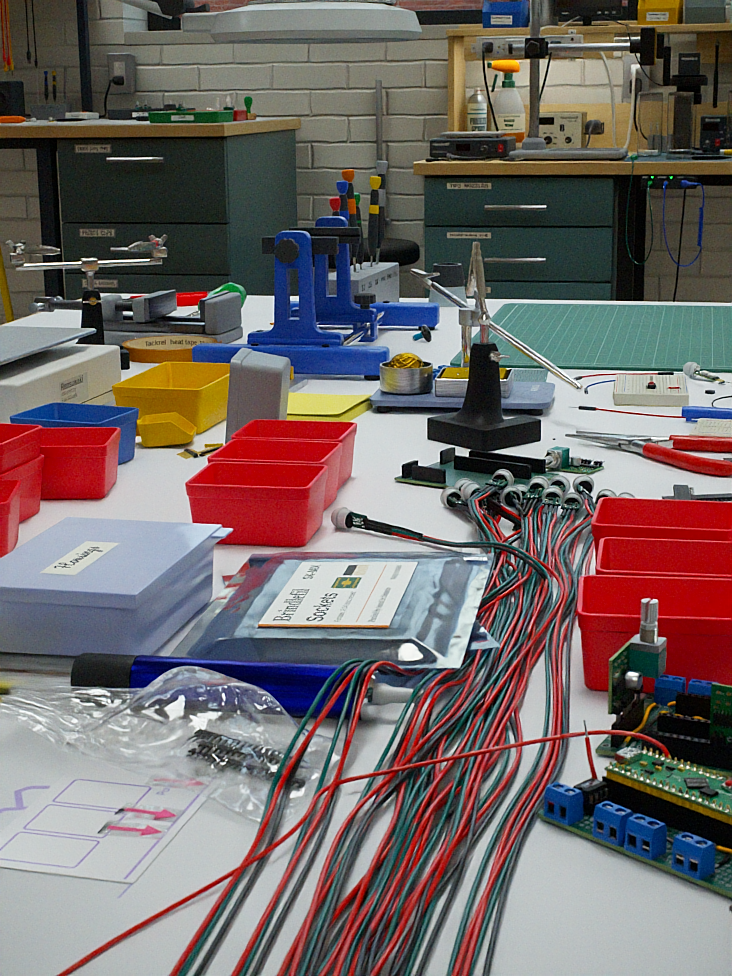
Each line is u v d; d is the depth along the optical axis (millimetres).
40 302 1564
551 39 4278
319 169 4763
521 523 842
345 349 1319
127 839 517
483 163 3963
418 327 1592
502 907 467
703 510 795
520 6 4479
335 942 450
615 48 4001
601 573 684
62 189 4172
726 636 623
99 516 911
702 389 1265
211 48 4747
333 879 482
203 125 4020
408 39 1357
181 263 4150
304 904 475
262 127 4334
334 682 606
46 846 513
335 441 944
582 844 510
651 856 493
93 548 717
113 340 1520
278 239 1330
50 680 628
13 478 880
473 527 878
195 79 4779
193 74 4777
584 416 1168
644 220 4470
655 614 583
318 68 4694
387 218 4754
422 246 4751
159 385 1207
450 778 560
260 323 1652
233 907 468
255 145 4312
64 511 923
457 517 899
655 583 673
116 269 4192
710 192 4540
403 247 4420
